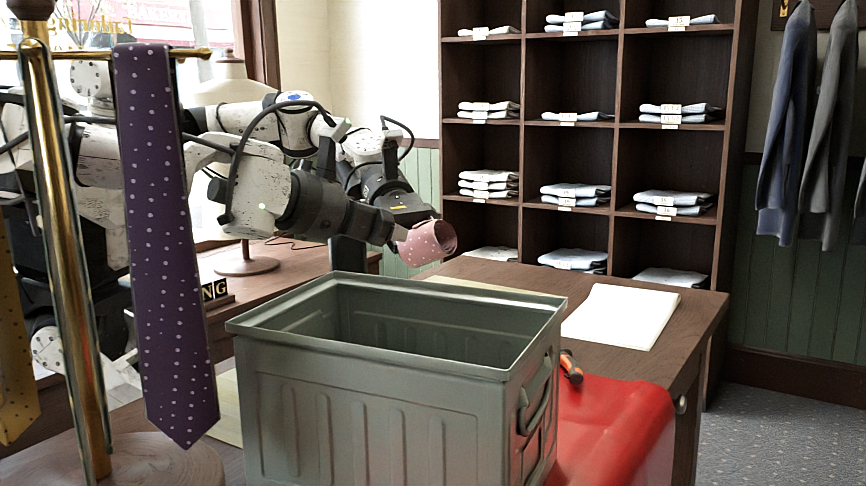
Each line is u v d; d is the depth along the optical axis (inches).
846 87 79.71
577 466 30.81
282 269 114.67
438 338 33.12
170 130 24.52
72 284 26.16
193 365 26.83
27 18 23.72
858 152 98.88
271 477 28.91
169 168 24.84
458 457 24.72
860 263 101.59
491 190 120.31
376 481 26.58
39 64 24.18
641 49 106.00
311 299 32.97
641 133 111.53
